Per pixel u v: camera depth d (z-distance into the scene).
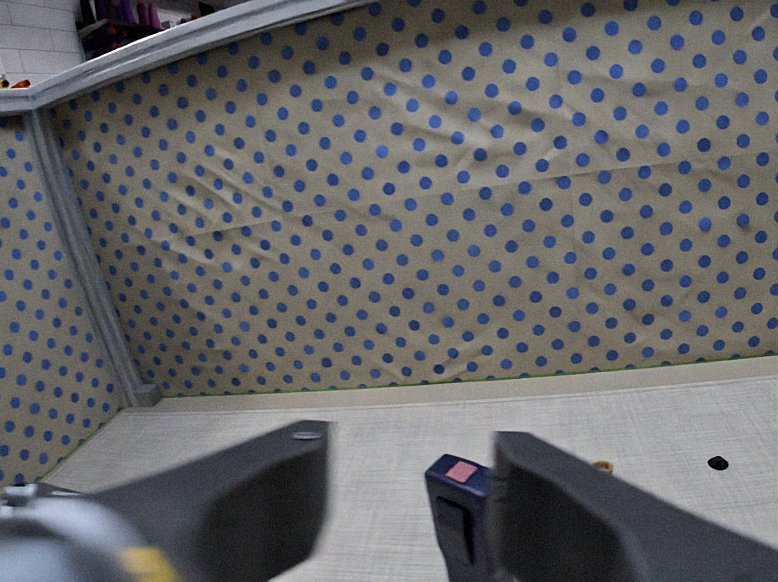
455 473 0.385
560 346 0.784
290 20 0.672
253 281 0.856
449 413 0.760
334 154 0.746
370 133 0.724
